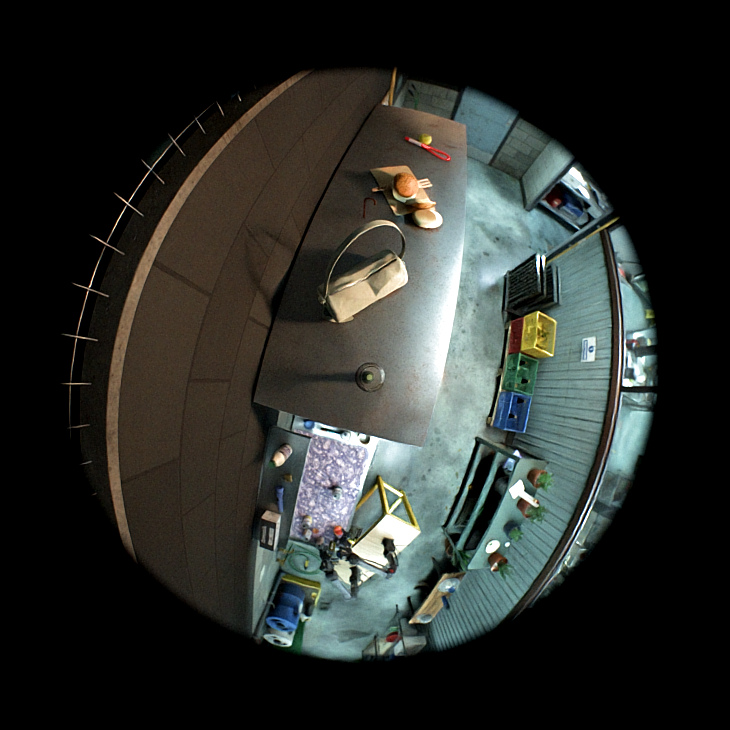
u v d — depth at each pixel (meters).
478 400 2.414
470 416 2.404
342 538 1.392
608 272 1.126
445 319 0.823
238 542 0.835
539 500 1.493
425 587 2.212
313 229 0.847
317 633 2.147
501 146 2.124
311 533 1.507
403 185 0.777
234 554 0.783
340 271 0.835
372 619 2.187
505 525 1.496
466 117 1.864
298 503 1.525
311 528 1.510
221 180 0.315
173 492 0.391
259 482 1.070
